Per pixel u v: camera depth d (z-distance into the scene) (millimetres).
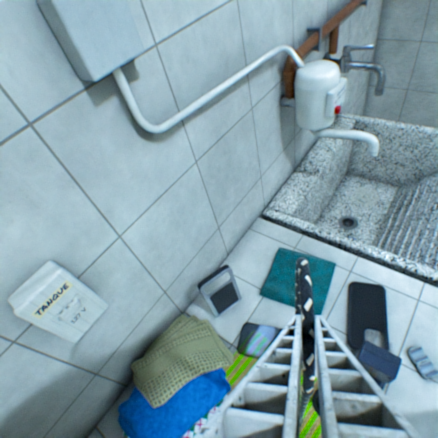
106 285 456
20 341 368
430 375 491
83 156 347
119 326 518
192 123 478
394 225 961
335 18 710
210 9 418
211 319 663
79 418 521
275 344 105
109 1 273
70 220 365
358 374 80
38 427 446
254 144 668
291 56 581
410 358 525
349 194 1162
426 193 957
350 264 676
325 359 90
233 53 495
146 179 443
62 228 360
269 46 572
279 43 597
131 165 410
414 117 1288
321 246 724
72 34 259
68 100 309
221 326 647
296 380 78
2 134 272
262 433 62
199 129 498
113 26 285
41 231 339
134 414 512
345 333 581
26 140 291
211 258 703
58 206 345
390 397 496
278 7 548
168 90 413
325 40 770
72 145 331
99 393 542
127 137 387
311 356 133
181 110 448
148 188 453
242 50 511
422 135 933
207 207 608
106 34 283
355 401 68
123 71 347
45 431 462
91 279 427
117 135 374
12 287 334
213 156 559
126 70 350
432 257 739
